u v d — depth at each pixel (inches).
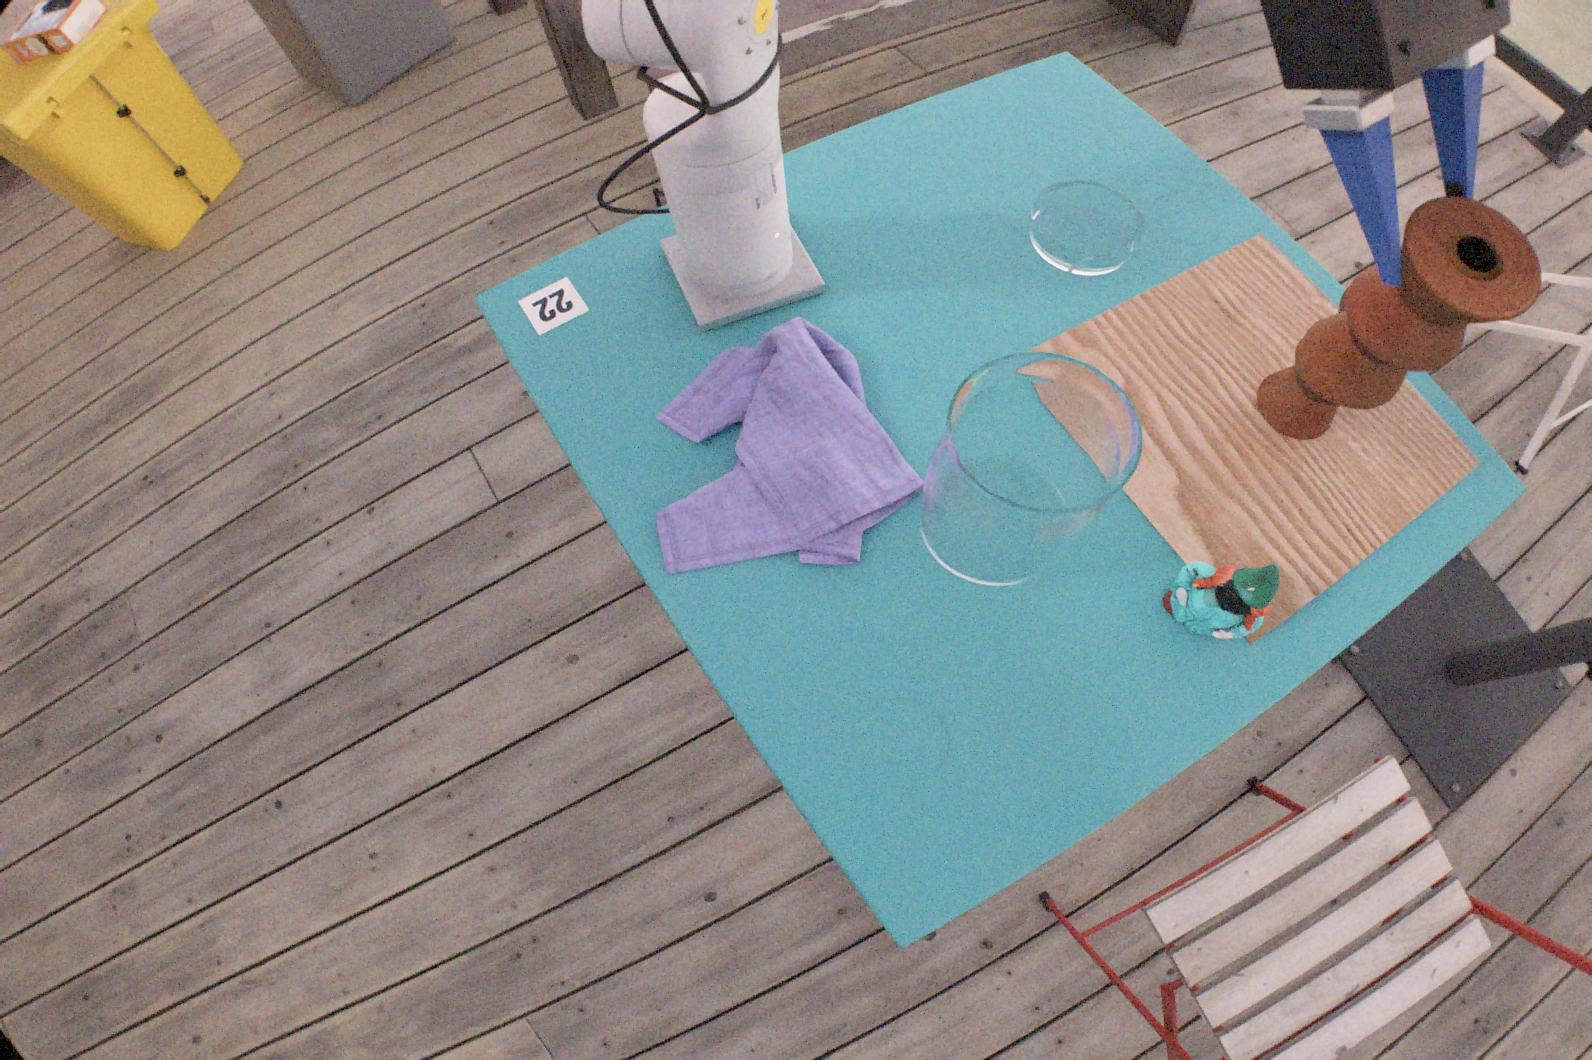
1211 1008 28.76
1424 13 9.92
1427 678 50.68
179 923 46.54
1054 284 27.85
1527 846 46.43
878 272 28.06
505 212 65.85
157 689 51.58
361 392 59.91
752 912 46.95
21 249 68.30
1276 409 25.26
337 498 56.74
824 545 24.28
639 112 69.79
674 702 51.54
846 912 46.91
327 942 45.65
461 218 65.82
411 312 62.40
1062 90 31.48
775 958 45.94
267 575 54.71
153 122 57.52
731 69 17.20
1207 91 70.79
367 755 50.21
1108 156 30.08
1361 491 24.95
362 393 59.88
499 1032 43.95
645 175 66.84
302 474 57.54
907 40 73.03
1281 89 71.31
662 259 28.41
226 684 51.80
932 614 23.86
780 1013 44.72
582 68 63.84
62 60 46.59
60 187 56.63
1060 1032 43.94
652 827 48.80
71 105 49.43
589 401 26.44
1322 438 25.63
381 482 57.13
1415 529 24.55
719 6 15.49
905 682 23.19
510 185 66.98
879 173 29.72
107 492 57.36
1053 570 24.27
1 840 47.03
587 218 65.92
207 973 44.39
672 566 24.39
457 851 48.11
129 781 49.05
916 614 23.87
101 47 48.44
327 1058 42.77
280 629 53.81
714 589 24.20
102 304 64.68
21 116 45.24
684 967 45.73
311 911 46.35
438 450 57.95
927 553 24.51
